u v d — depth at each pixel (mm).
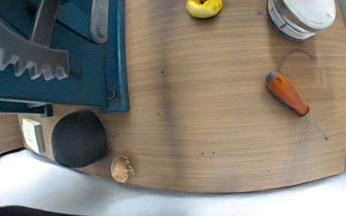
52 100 107
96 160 223
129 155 221
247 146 168
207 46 170
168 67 187
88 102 156
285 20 111
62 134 170
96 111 232
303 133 143
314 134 137
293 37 126
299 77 139
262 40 149
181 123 190
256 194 182
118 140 224
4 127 347
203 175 189
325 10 78
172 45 182
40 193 185
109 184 257
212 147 182
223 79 169
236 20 155
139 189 243
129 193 229
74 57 132
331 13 76
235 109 169
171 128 195
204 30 168
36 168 287
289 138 150
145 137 208
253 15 147
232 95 168
